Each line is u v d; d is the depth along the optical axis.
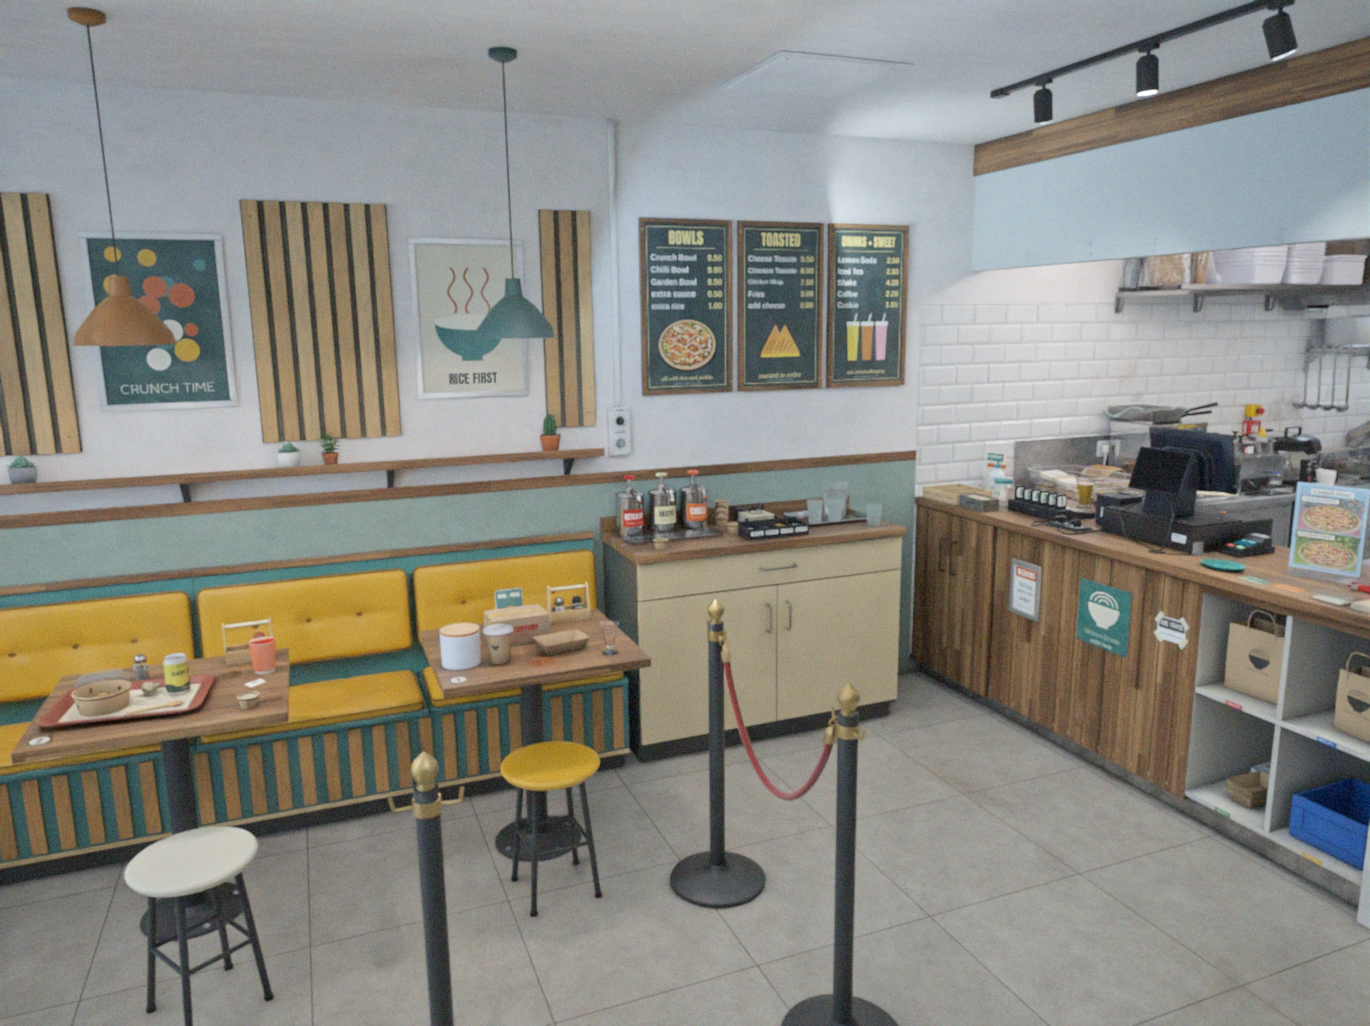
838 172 4.408
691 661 4.009
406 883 3.199
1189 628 3.437
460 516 4.027
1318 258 4.994
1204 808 3.496
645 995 2.648
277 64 3.090
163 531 3.617
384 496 3.891
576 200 3.983
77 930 2.971
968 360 4.856
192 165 3.449
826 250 4.452
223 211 3.510
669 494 4.170
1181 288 4.698
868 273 4.541
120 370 3.470
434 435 3.930
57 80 3.248
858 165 4.439
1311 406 5.628
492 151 3.825
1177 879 3.161
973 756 4.075
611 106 3.745
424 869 1.968
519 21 2.689
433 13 2.611
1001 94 3.521
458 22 2.691
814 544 4.113
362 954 2.838
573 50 2.979
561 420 4.109
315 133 3.579
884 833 3.471
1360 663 3.245
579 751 3.148
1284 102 3.206
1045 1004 2.592
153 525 3.600
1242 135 3.374
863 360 4.611
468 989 2.682
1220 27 2.834
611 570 4.190
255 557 3.753
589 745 3.902
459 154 3.781
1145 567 3.559
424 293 3.816
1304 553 3.282
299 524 3.793
